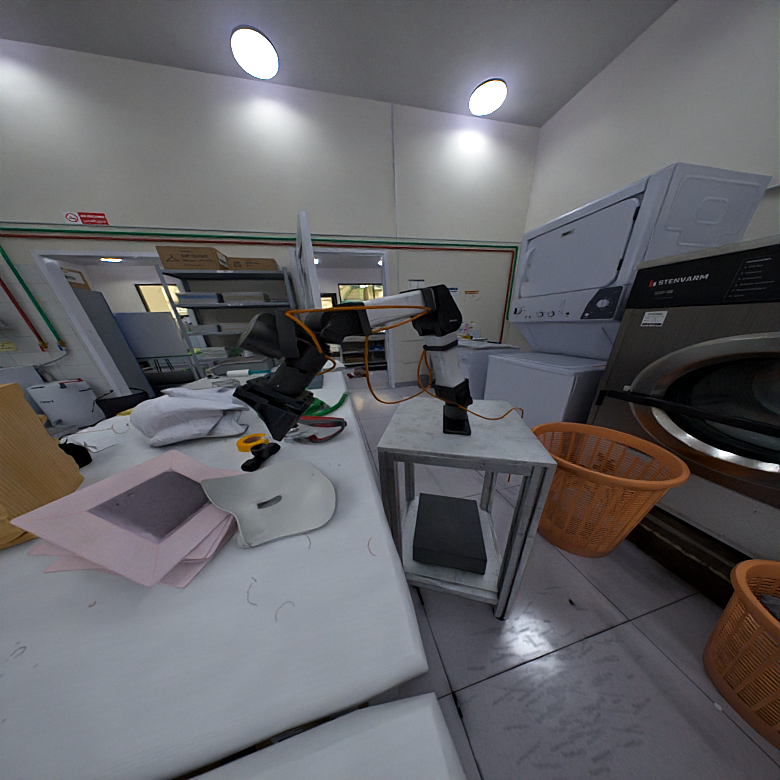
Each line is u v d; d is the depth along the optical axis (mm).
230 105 1933
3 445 310
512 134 2467
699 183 934
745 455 690
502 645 662
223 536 284
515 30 1646
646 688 577
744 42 1324
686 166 894
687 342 799
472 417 680
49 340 2250
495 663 628
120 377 2586
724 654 549
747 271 662
